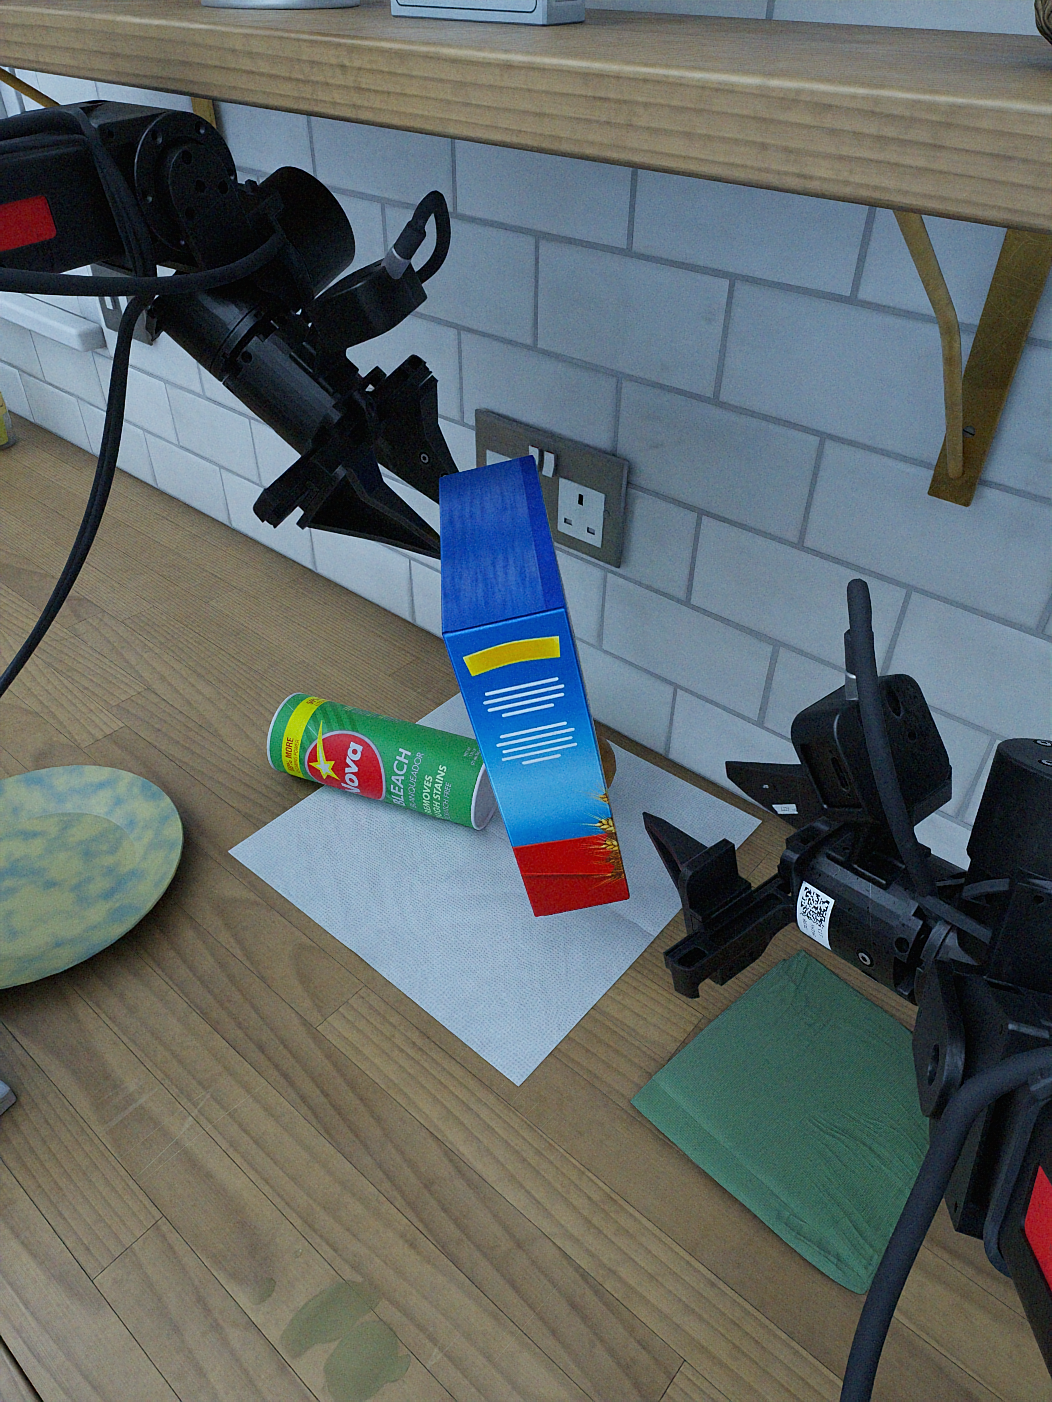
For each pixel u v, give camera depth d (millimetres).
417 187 685
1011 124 246
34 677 884
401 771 711
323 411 517
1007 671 568
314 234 525
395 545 554
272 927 665
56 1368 459
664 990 628
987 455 508
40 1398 452
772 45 357
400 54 359
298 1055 589
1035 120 243
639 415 653
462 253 686
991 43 374
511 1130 553
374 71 371
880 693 352
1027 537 523
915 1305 485
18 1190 524
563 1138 550
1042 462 499
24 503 1152
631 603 744
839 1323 478
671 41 366
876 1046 589
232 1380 456
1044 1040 248
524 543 477
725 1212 519
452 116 357
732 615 683
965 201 261
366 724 732
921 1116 553
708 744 762
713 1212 519
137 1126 553
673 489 664
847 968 643
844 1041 595
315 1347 467
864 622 322
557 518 737
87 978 631
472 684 449
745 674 704
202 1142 546
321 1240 506
